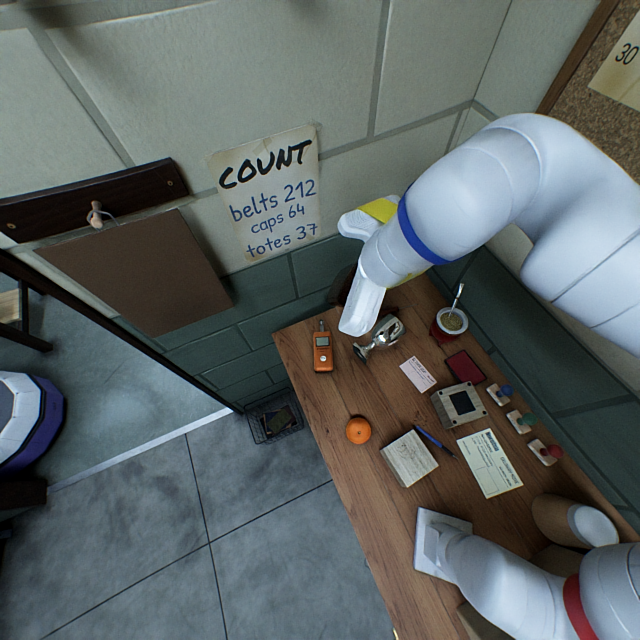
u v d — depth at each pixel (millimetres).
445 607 650
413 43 499
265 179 570
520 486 744
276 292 896
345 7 427
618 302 162
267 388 1559
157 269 581
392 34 476
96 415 1747
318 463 1577
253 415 1707
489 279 785
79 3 340
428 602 654
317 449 1609
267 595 1343
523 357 783
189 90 424
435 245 223
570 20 466
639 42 404
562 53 484
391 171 696
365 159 638
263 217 644
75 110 397
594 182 175
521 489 741
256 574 1377
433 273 1013
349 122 556
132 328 762
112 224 529
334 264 903
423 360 904
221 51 407
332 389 876
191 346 941
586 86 459
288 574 1371
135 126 432
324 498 1502
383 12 451
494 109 603
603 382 617
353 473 772
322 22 428
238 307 878
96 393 1808
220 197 569
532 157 189
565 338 652
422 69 537
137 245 522
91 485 1580
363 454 792
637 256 154
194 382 1127
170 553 1430
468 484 750
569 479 748
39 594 1399
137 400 1777
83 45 361
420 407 841
